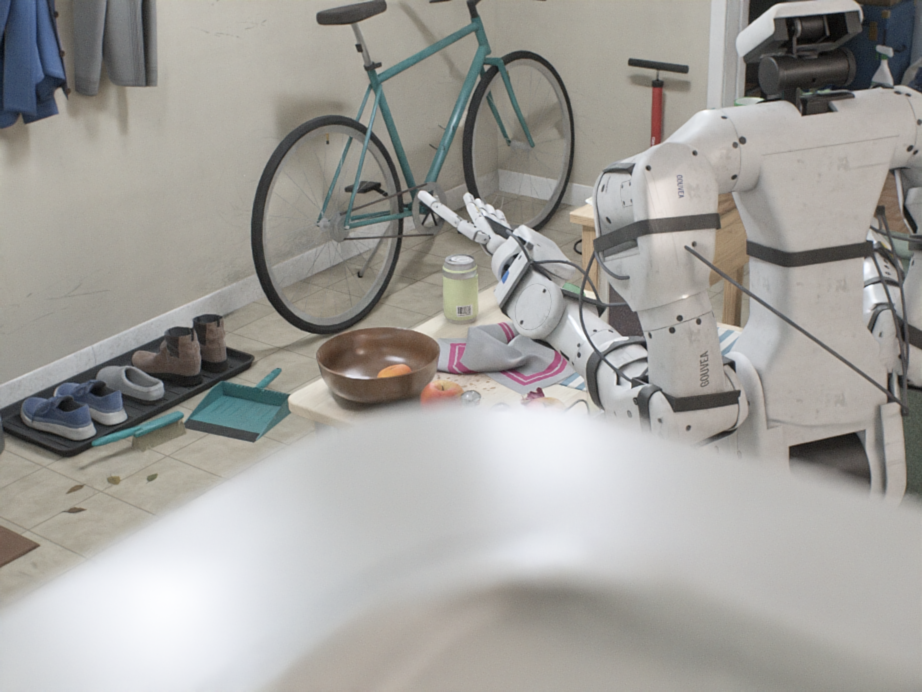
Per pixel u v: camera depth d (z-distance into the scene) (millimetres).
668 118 5215
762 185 1694
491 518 148
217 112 4454
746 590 128
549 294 1894
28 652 129
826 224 1731
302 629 130
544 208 5339
